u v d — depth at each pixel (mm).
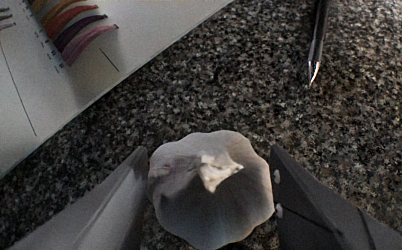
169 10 191
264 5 184
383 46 154
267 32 172
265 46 166
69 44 178
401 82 141
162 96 160
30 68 186
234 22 180
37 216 136
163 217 91
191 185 88
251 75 158
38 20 213
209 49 172
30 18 217
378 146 127
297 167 73
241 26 177
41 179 146
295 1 182
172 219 89
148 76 169
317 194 59
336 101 142
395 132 129
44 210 137
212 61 167
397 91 139
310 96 146
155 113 155
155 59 174
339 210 53
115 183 67
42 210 137
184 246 120
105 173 142
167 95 160
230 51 168
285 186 75
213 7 185
